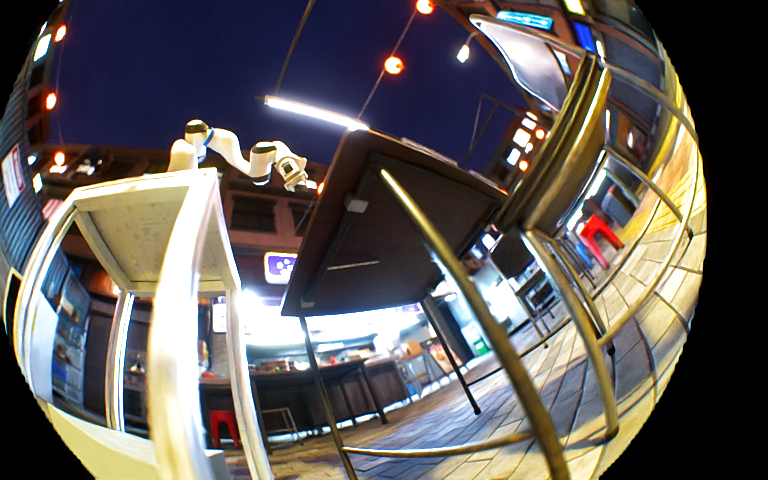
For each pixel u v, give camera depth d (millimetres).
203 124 827
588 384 190
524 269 1975
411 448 574
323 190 504
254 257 5826
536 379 526
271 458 839
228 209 6804
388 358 2827
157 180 327
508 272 1221
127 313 393
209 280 564
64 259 1249
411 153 500
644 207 622
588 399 144
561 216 421
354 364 1962
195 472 59
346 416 2070
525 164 6279
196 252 261
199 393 1671
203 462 78
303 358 7210
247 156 9998
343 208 548
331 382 2423
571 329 705
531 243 256
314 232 571
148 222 379
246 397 351
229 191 7518
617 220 1299
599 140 258
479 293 228
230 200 7177
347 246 647
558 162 230
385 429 1210
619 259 709
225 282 535
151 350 129
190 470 57
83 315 1531
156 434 69
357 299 895
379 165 441
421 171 517
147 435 875
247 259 5666
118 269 395
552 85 360
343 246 641
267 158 858
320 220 551
